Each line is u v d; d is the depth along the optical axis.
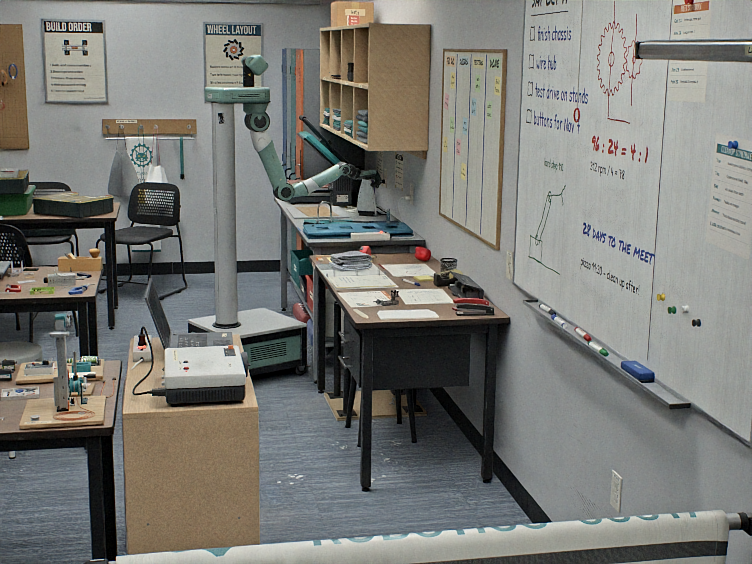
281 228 7.343
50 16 8.023
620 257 3.264
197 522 3.096
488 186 4.586
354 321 4.266
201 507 3.089
